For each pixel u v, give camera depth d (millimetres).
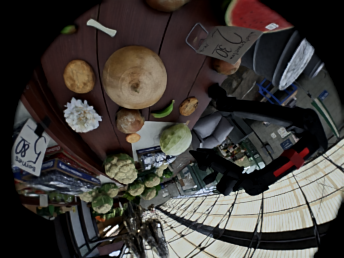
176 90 233
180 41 106
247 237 1205
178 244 1917
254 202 2074
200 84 240
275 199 1463
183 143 342
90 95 122
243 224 1677
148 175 739
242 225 1665
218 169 252
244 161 4557
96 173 311
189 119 400
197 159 273
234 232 1623
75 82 73
